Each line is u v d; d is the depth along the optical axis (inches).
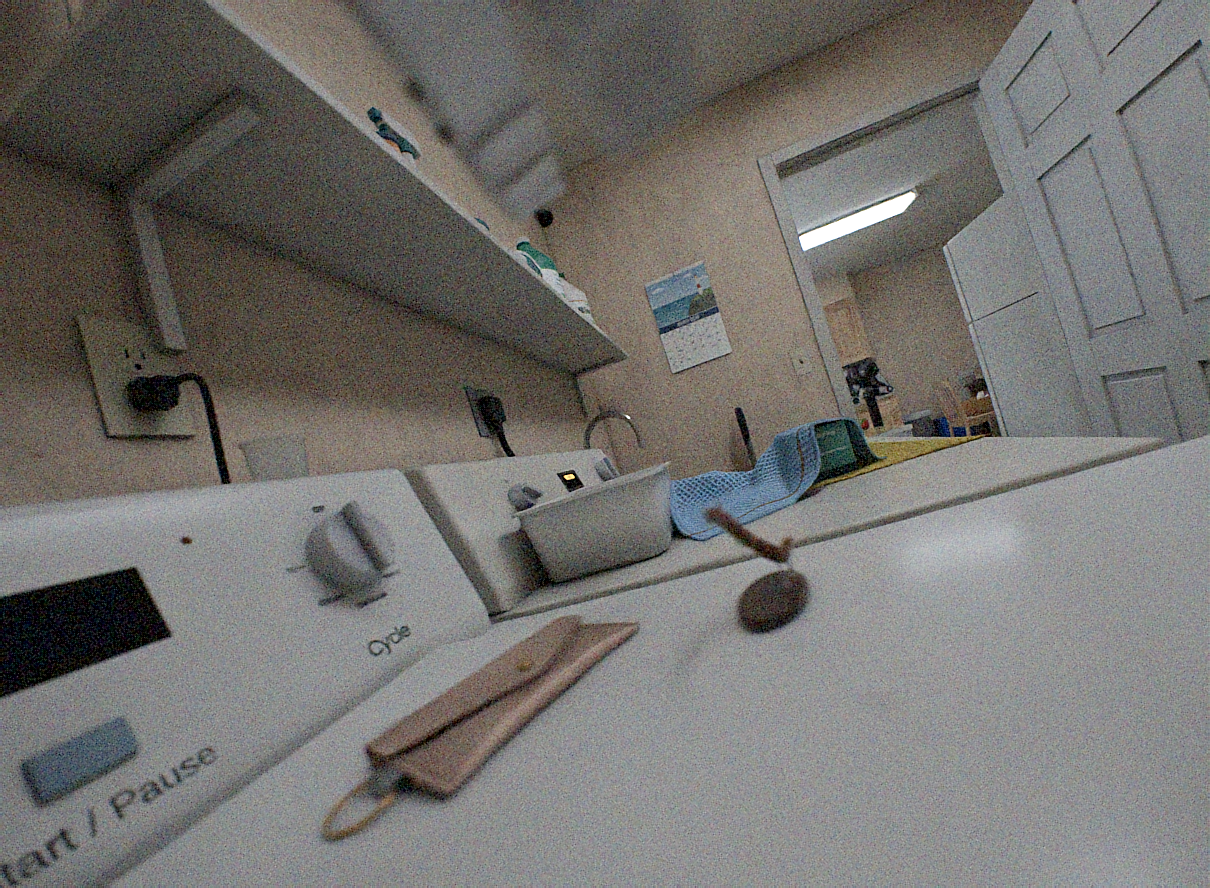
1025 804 2.91
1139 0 38.74
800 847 3.19
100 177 15.53
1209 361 44.34
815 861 3.05
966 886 2.55
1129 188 46.62
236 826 5.83
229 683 8.13
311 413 22.37
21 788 5.33
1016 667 4.25
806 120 69.44
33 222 13.54
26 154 13.71
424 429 30.89
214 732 7.51
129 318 15.68
